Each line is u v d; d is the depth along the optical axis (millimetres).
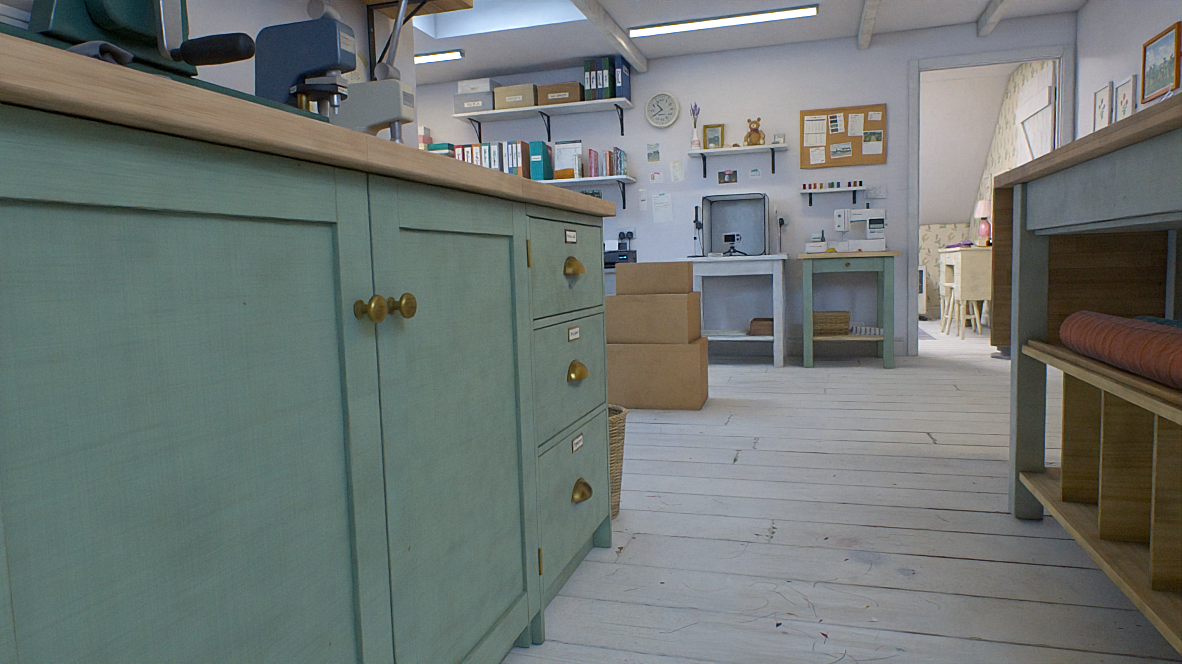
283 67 1194
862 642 1359
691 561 1750
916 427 3042
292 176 727
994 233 2053
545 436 1407
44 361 500
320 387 779
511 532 1263
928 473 2398
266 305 703
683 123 5528
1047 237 1880
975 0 4485
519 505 1298
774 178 5375
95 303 536
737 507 2123
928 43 5007
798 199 5340
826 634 1388
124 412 558
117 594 552
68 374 516
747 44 5256
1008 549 1763
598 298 1754
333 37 1163
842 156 5218
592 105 5484
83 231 527
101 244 541
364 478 840
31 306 492
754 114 5375
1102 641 1336
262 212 688
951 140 7111
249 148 675
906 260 5169
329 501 792
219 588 646
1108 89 4190
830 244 5037
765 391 3983
